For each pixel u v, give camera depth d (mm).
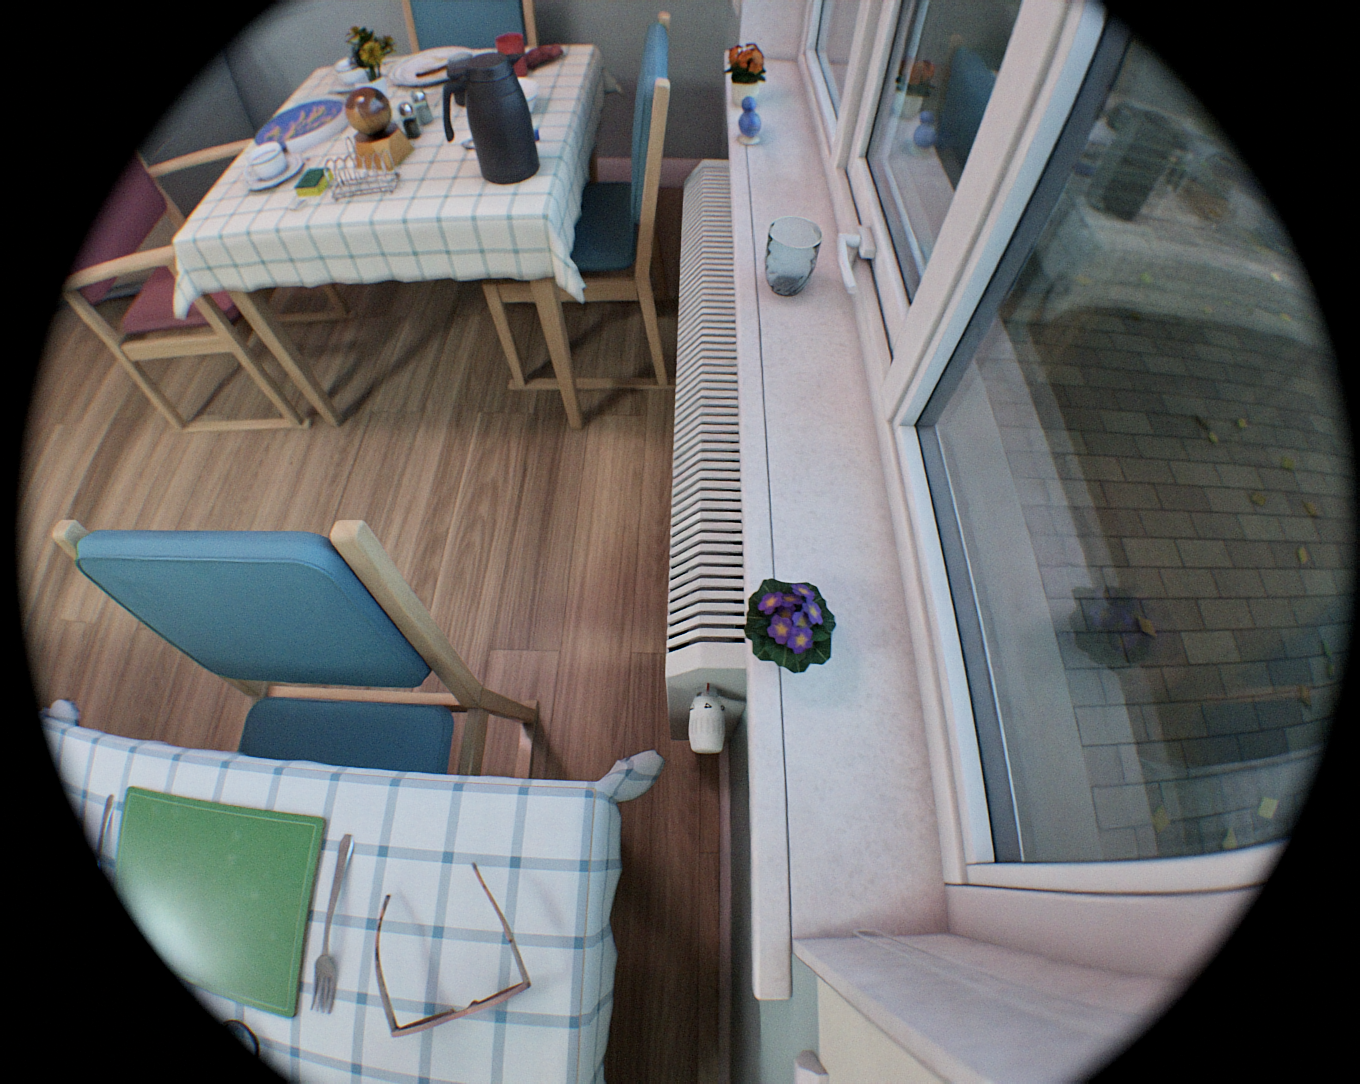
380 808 621
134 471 1726
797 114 1205
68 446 1781
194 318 1429
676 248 2243
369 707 954
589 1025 541
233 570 605
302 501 1675
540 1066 508
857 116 927
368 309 2074
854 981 331
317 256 1200
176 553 598
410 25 1715
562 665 1457
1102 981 267
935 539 646
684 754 1360
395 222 1145
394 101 1405
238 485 1701
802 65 1292
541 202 1156
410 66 1495
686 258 1205
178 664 1427
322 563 614
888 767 579
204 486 1699
